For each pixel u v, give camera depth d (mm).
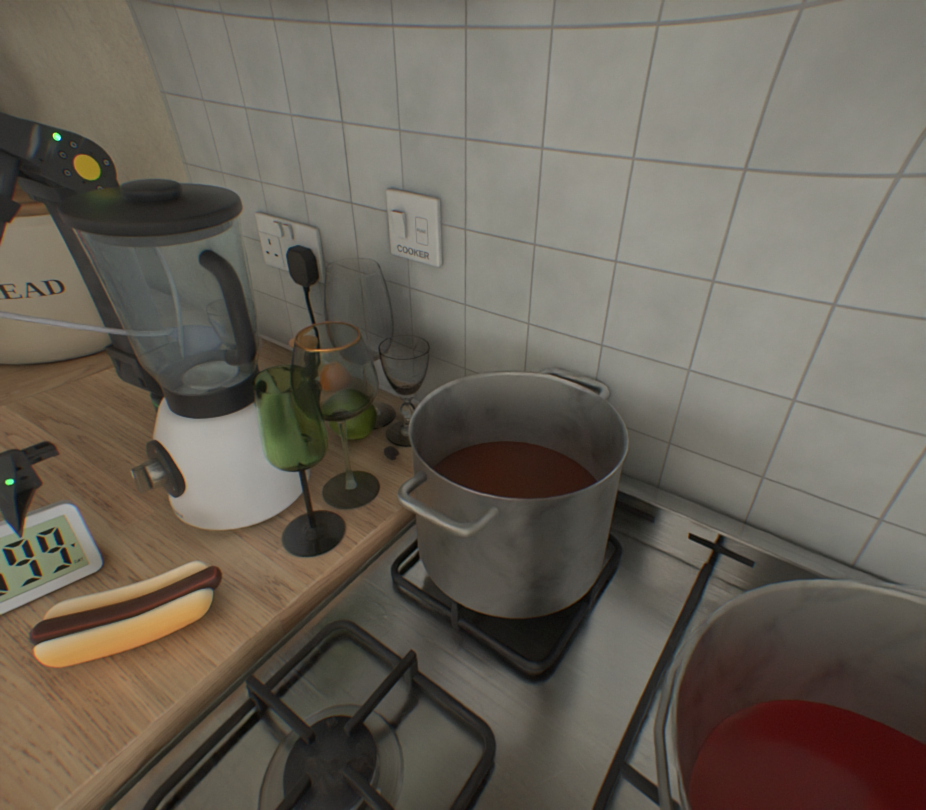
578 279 639
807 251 499
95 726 510
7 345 984
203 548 666
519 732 526
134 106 1022
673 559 693
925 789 423
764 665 438
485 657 585
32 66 1147
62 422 875
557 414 667
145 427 864
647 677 570
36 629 531
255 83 806
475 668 575
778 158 482
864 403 528
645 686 520
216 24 800
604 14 511
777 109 469
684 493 687
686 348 601
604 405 602
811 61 449
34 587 610
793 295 520
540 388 659
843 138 456
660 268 579
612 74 526
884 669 434
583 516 510
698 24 476
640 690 559
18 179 651
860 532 586
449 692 556
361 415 795
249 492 658
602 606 636
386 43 652
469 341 784
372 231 800
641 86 517
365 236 813
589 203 592
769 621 422
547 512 489
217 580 576
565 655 588
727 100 485
